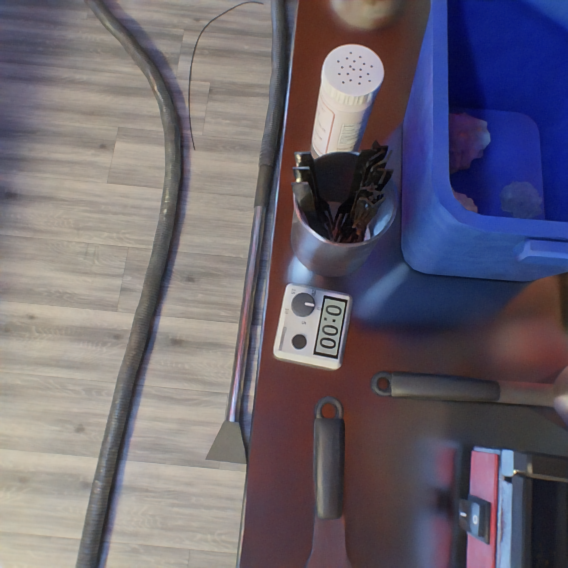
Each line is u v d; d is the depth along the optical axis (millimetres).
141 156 1577
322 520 504
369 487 520
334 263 526
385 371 545
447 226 414
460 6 501
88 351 1413
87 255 1486
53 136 1585
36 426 1356
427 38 487
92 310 1444
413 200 517
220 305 1459
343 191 573
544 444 537
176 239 1508
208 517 1311
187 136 1600
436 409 543
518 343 565
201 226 1522
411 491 521
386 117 636
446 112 394
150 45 1686
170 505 1315
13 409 1366
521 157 623
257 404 538
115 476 1330
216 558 1286
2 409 1365
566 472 400
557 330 571
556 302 579
